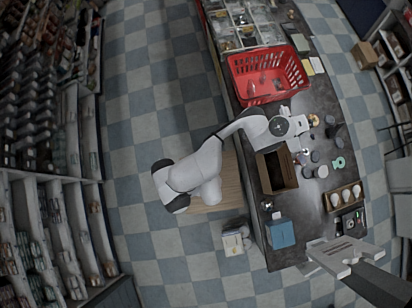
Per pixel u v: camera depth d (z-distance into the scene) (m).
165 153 2.237
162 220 2.133
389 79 1.909
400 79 1.783
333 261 0.763
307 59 1.357
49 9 1.403
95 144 2.186
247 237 1.705
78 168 1.823
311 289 1.848
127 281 1.889
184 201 0.800
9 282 0.806
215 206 1.454
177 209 0.800
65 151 1.852
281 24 1.421
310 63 1.353
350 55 2.215
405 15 1.285
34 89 1.310
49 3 1.501
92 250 1.690
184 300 1.970
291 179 1.100
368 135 2.044
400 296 0.332
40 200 1.383
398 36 1.535
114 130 2.337
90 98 2.286
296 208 1.219
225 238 1.587
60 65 1.720
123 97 2.392
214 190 1.095
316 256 0.895
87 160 2.167
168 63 2.404
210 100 2.281
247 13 1.457
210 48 2.149
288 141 0.884
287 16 1.434
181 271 2.029
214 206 1.455
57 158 1.766
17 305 0.745
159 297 1.997
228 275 1.979
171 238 2.095
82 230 1.728
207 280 1.989
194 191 1.003
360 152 2.029
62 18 1.715
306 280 1.876
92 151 2.177
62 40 1.699
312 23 2.333
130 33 2.549
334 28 2.297
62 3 1.711
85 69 2.124
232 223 1.932
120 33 2.570
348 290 1.776
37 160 1.600
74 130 1.890
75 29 1.963
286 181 1.203
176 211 0.809
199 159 0.749
